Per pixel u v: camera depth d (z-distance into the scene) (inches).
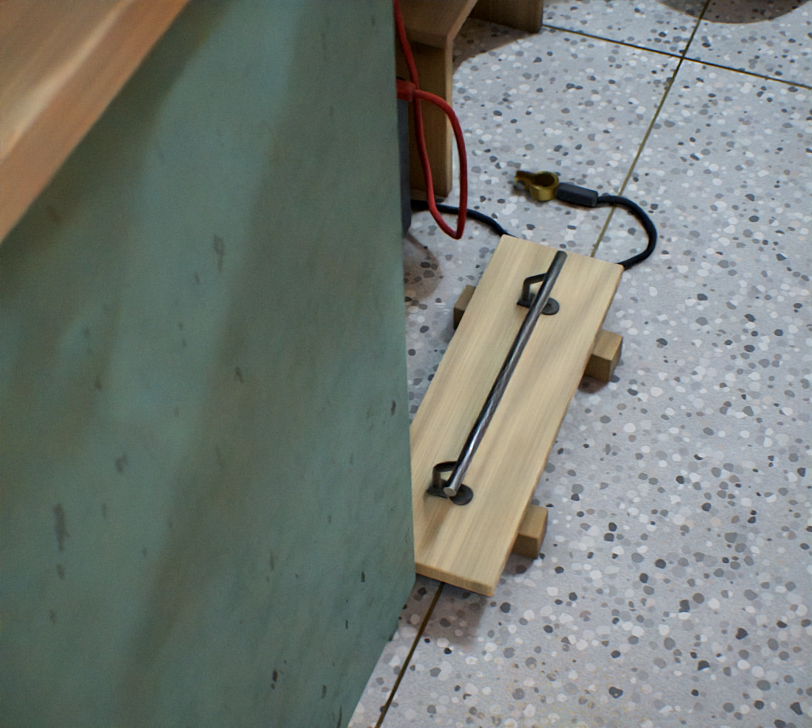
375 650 49.44
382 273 39.13
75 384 25.29
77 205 23.73
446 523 55.31
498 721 52.72
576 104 72.19
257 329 32.16
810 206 67.60
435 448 57.40
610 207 67.91
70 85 21.01
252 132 29.14
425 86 64.26
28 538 25.24
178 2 23.25
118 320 26.10
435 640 54.74
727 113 71.50
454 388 59.15
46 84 20.75
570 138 70.75
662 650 54.24
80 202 23.79
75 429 25.73
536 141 70.69
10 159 20.13
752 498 58.12
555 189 68.01
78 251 24.15
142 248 26.19
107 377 26.30
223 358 30.88
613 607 55.37
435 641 54.72
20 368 23.48
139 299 26.62
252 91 28.62
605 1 76.89
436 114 65.16
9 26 21.54
